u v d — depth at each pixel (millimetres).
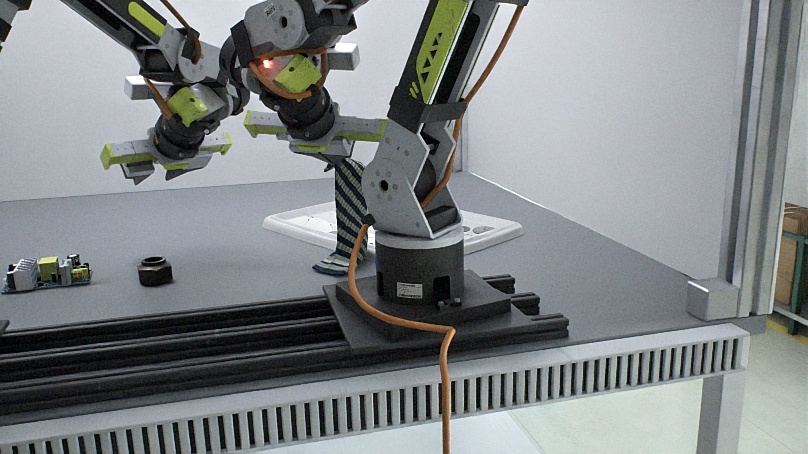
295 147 888
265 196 1450
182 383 629
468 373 657
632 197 1011
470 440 1435
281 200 1408
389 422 652
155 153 966
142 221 1263
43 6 1399
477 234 1060
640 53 960
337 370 663
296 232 1125
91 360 674
